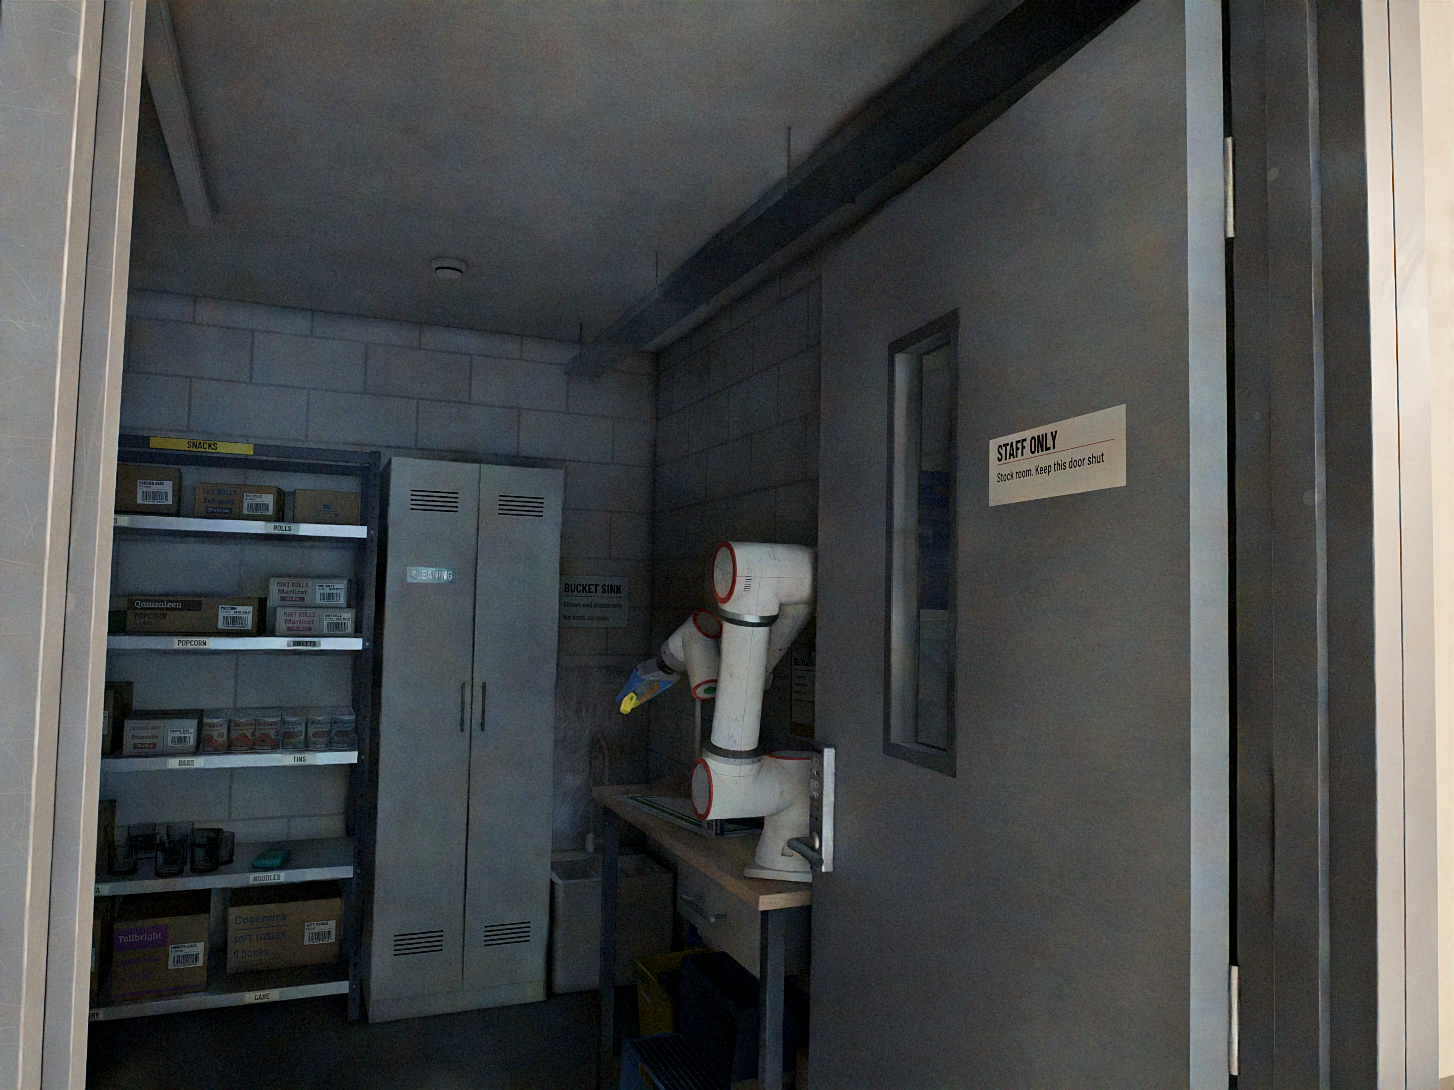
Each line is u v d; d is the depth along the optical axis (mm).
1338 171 875
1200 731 939
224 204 2782
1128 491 1032
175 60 1953
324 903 3496
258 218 2883
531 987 3551
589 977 3668
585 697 4161
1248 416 950
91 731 516
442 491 3489
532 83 2095
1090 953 1060
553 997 3598
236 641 3256
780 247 2639
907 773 1468
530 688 3579
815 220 2448
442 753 3451
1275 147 919
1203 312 964
